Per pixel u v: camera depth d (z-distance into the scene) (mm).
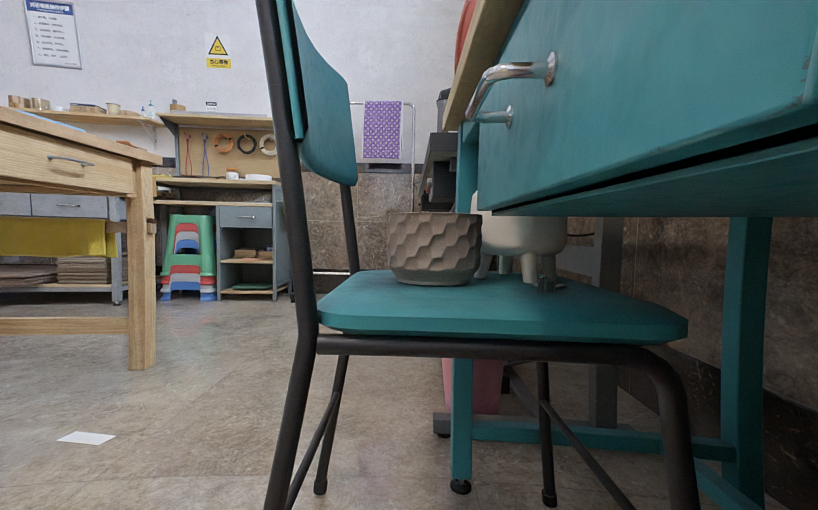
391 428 1107
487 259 648
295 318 2434
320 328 2194
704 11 132
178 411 1214
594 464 599
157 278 3265
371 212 3325
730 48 121
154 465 955
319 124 608
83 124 3364
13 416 1233
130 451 1017
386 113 3015
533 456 999
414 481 885
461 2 3221
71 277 2814
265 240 3342
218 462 956
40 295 3235
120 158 1416
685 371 1144
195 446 1025
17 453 1042
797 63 103
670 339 406
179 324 2274
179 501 835
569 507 832
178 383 1425
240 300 3028
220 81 3311
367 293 480
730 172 155
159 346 1861
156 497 850
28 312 2623
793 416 871
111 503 842
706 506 876
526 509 818
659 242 1258
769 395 915
